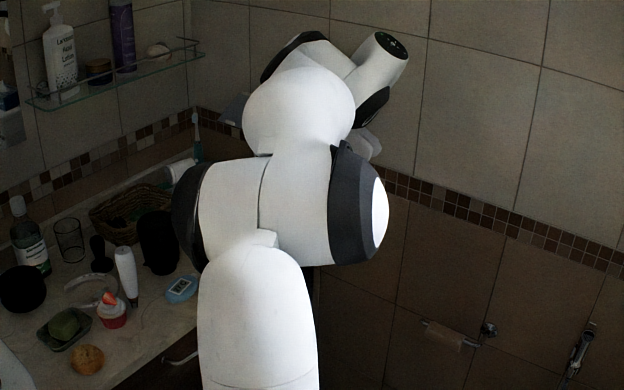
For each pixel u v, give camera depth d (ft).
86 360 3.275
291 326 1.499
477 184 3.953
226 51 4.952
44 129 4.144
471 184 3.984
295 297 1.520
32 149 4.104
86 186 4.688
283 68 2.256
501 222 3.949
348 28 4.090
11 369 3.159
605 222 3.419
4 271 4.110
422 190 4.274
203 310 1.520
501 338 4.344
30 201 4.229
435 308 4.660
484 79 3.597
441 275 4.483
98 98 4.503
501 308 4.235
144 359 3.521
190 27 5.097
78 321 3.589
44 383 3.184
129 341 3.595
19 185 4.094
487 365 4.546
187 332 3.826
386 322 5.091
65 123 4.301
